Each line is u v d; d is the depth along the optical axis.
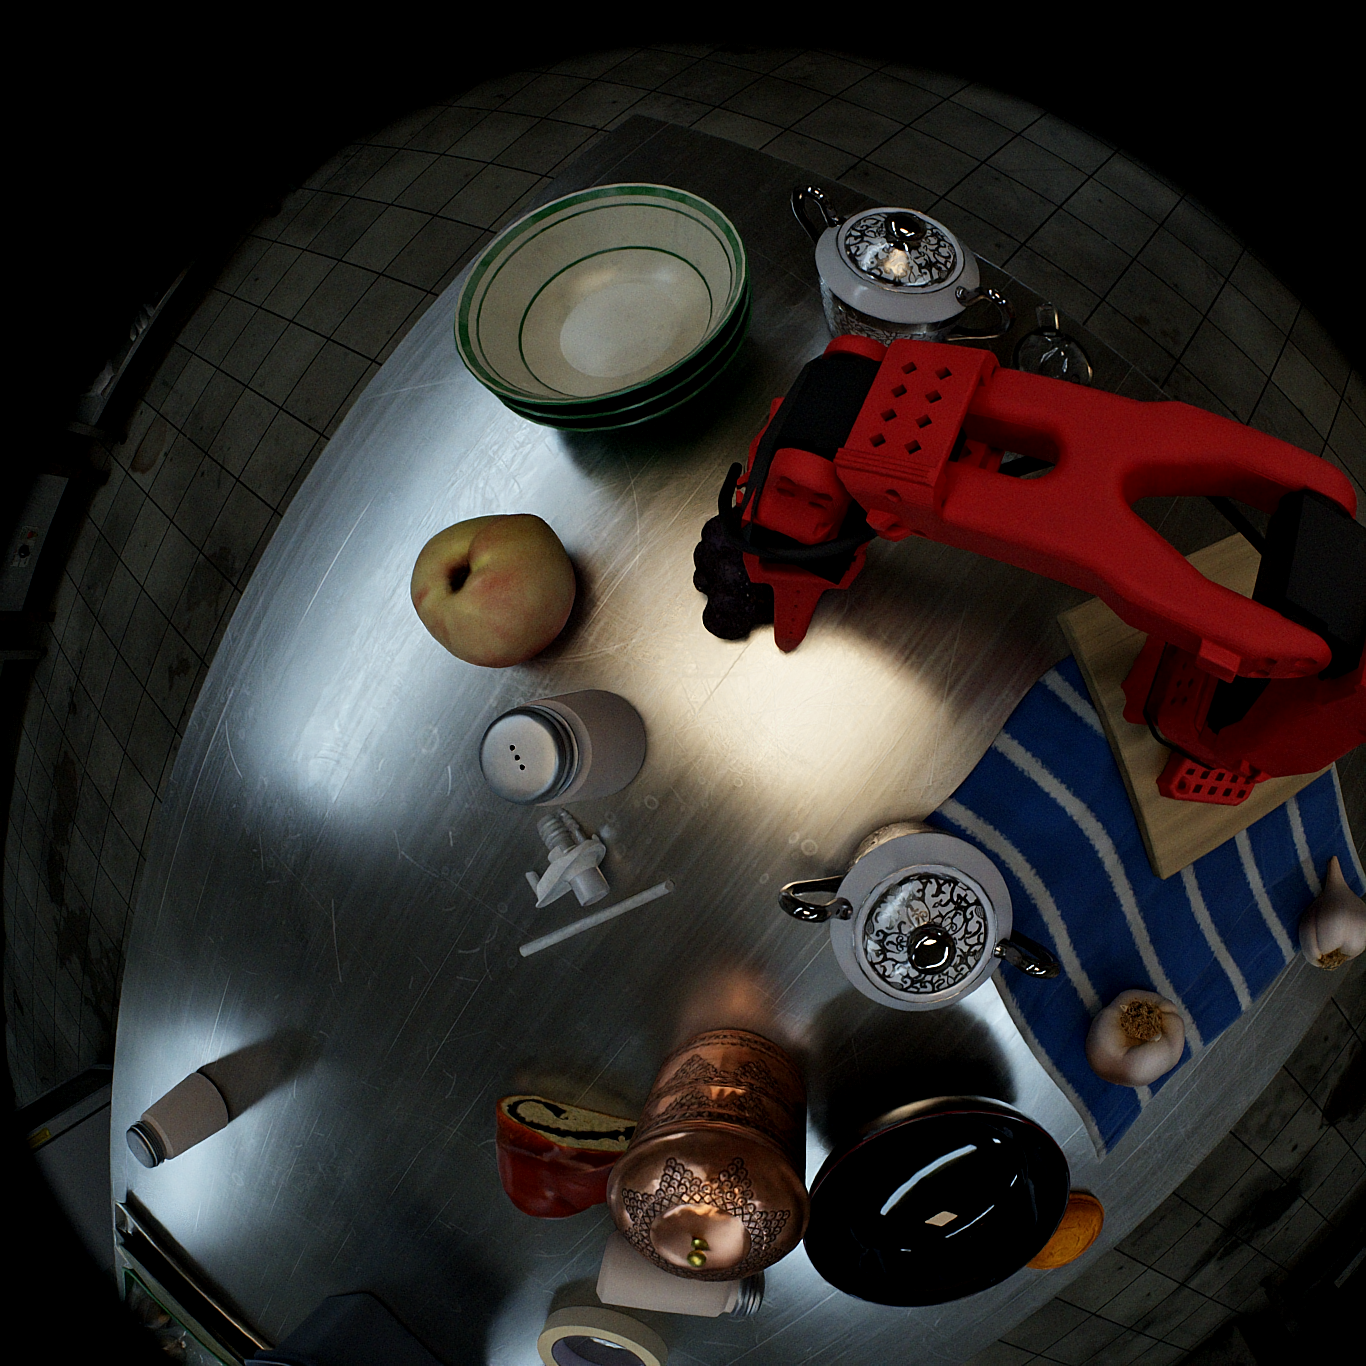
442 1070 0.416
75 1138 1.102
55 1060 1.644
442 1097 0.420
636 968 0.390
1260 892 0.343
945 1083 0.382
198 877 0.421
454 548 0.295
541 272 0.276
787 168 0.304
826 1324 0.421
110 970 1.479
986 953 0.292
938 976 0.290
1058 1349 1.331
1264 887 0.342
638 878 0.382
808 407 0.169
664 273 0.285
